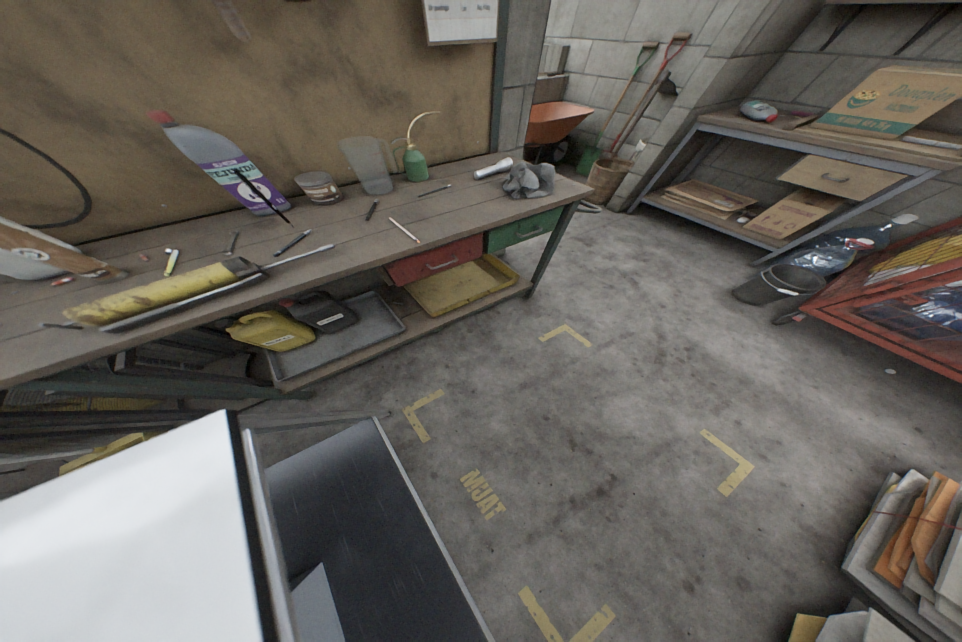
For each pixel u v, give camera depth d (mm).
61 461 930
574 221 1945
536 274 1179
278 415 458
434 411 1038
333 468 732
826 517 813
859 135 1082
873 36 1101
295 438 977
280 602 269
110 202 534
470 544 780
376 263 534
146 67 418
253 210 610
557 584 724
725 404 1045
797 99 1347
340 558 611
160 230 598
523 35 662
